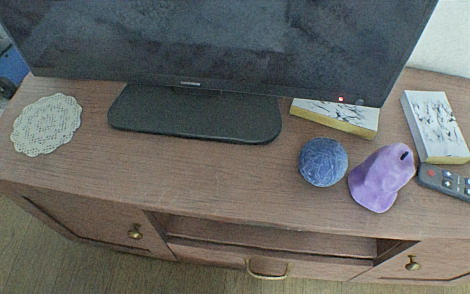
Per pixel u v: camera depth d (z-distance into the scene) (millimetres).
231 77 539
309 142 523
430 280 828
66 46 518
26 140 589
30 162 564
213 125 597
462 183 528
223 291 953
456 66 701
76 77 590
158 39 486
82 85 679
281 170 563
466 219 507
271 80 532
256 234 740
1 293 906
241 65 512
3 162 562
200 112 615
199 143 594
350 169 566
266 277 745
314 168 492
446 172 537
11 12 459
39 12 456
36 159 568
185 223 753
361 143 598
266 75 524
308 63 488
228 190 540
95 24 471
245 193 538
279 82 533
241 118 606
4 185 587
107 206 576
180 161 571
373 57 455
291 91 549
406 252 592
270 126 596
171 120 604
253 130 591
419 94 639
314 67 493
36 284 935
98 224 736
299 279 975
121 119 606
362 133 593
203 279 973
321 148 492
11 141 591
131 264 993
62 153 577
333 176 490
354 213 518
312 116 612
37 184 538
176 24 457
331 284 964
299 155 530
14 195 634
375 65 468
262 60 497
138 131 599
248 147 590
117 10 444
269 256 732
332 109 608
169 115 611
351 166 569
